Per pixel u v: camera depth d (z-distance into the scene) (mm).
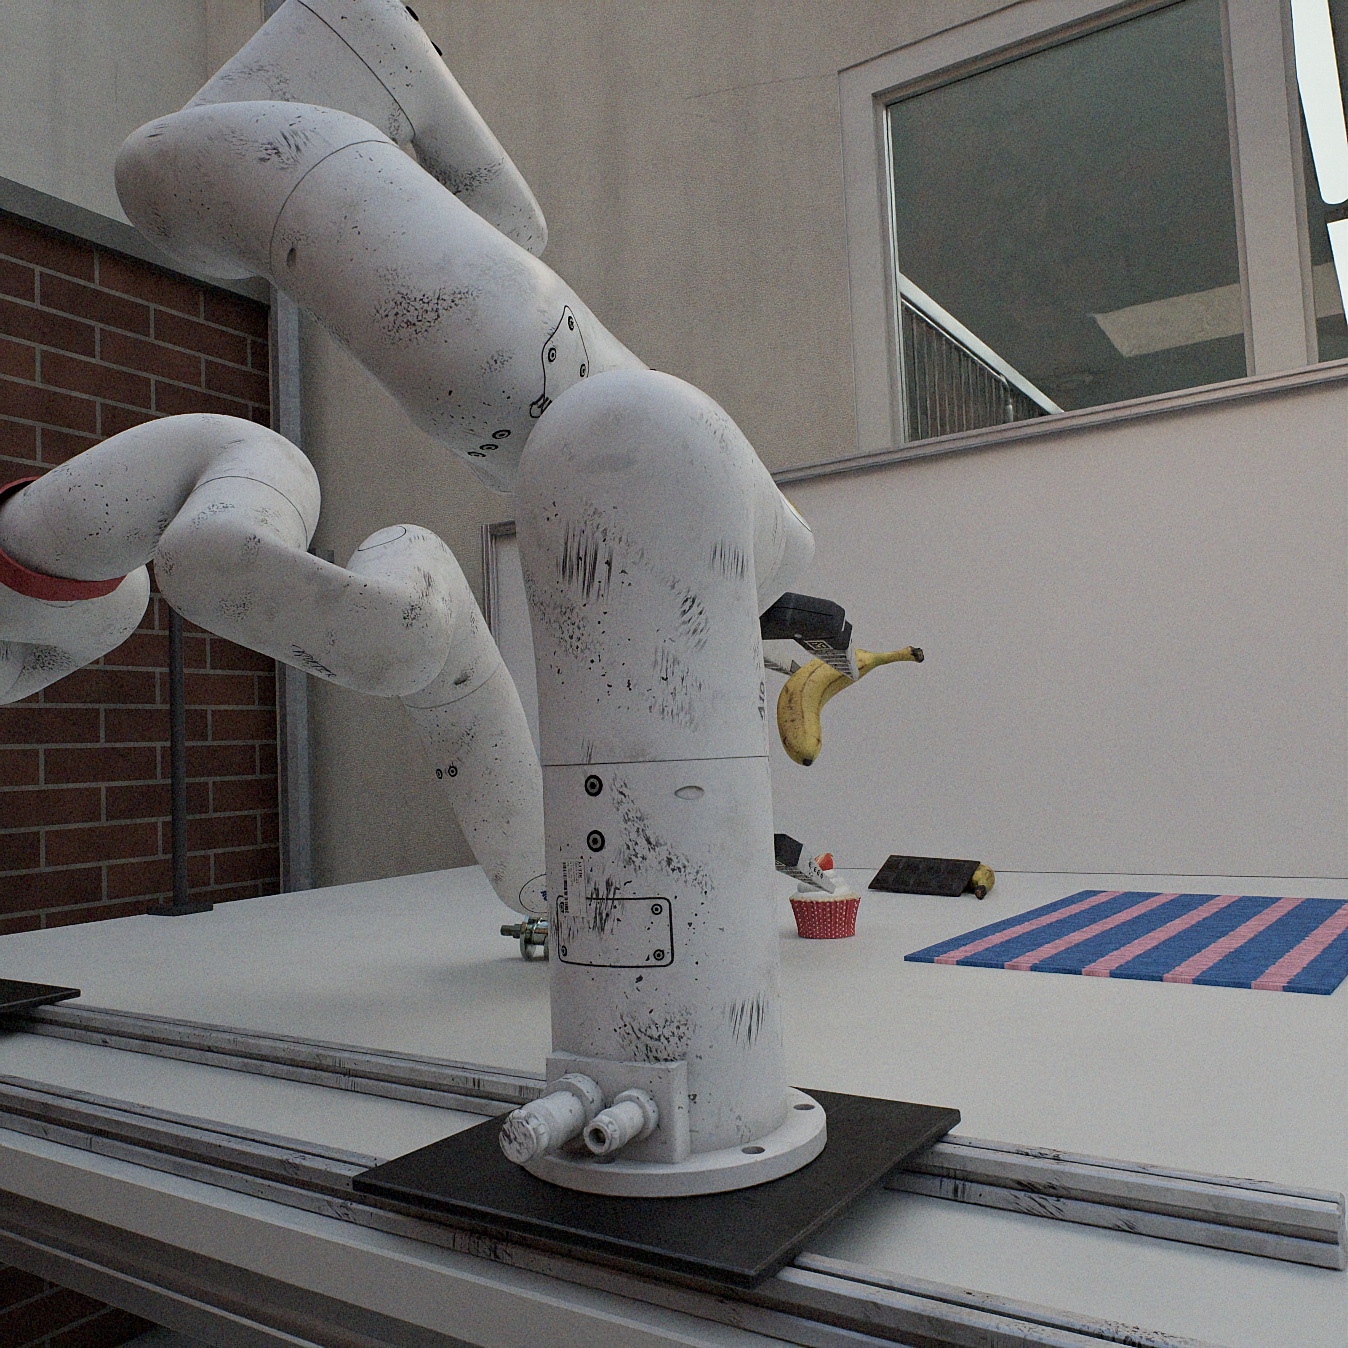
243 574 741
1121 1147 522
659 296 2065
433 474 2351
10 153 2378
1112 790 1550
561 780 457
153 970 1109
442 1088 630
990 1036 728
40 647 932
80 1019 819
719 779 447
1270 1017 745
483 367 476
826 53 1901
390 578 788
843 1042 729
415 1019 847
